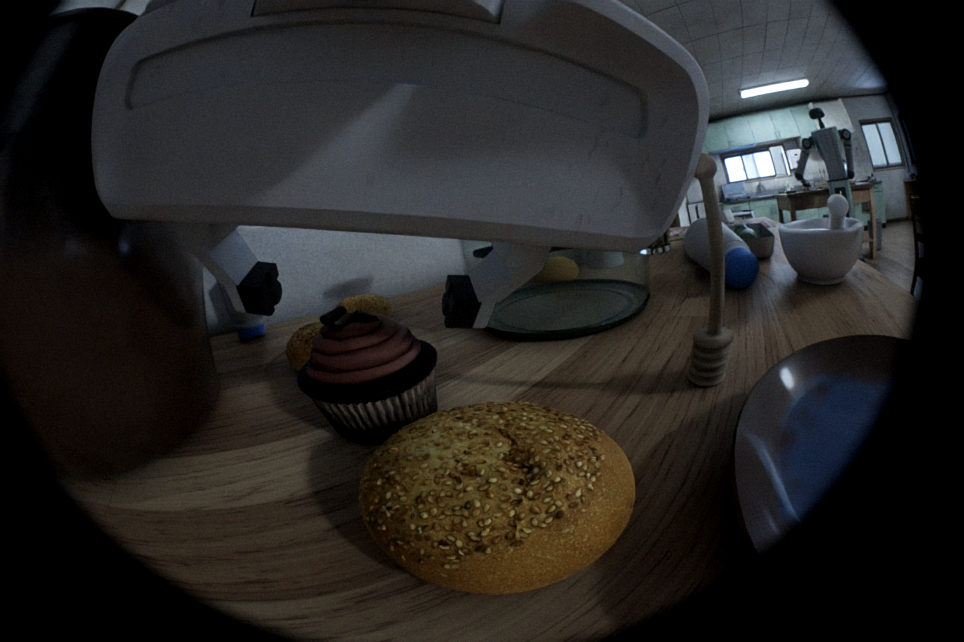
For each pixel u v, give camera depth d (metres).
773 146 2.095
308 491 0.056
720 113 2.622
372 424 0.087
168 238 0.092
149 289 0.075
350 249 0.439
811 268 0.078
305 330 0.180
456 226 0.064
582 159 0.058
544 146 0.056
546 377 0.127
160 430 0.053
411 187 0.058
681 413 0.063
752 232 0.203
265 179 0.051
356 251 0.444
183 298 0.102
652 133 0.056
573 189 0.062
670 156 0.058
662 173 0.062
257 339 0.267
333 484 0.062
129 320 0.059
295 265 0.384
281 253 0.373
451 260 0.554
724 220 0.466
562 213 0.066
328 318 0.108
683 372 0.088
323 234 0.415
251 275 0.082
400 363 0.098
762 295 0.114
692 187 3.682
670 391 0.079
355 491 0.059
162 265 0.086
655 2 0.842
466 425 0.058
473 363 0.163
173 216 0.051
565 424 0.054
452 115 0.050
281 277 0.369
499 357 0.165
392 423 0.089
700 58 1.372
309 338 0.171
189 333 0.102
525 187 0.061
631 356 0.121
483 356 0.171
